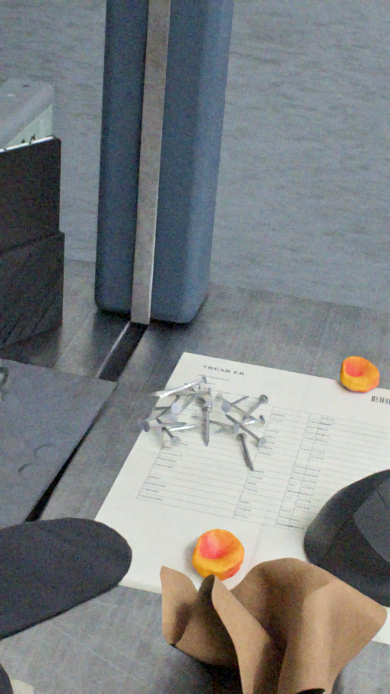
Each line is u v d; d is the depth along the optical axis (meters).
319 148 1.576
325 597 0.668
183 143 0.983
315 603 0.665
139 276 1.042
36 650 0.710
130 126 0.986
